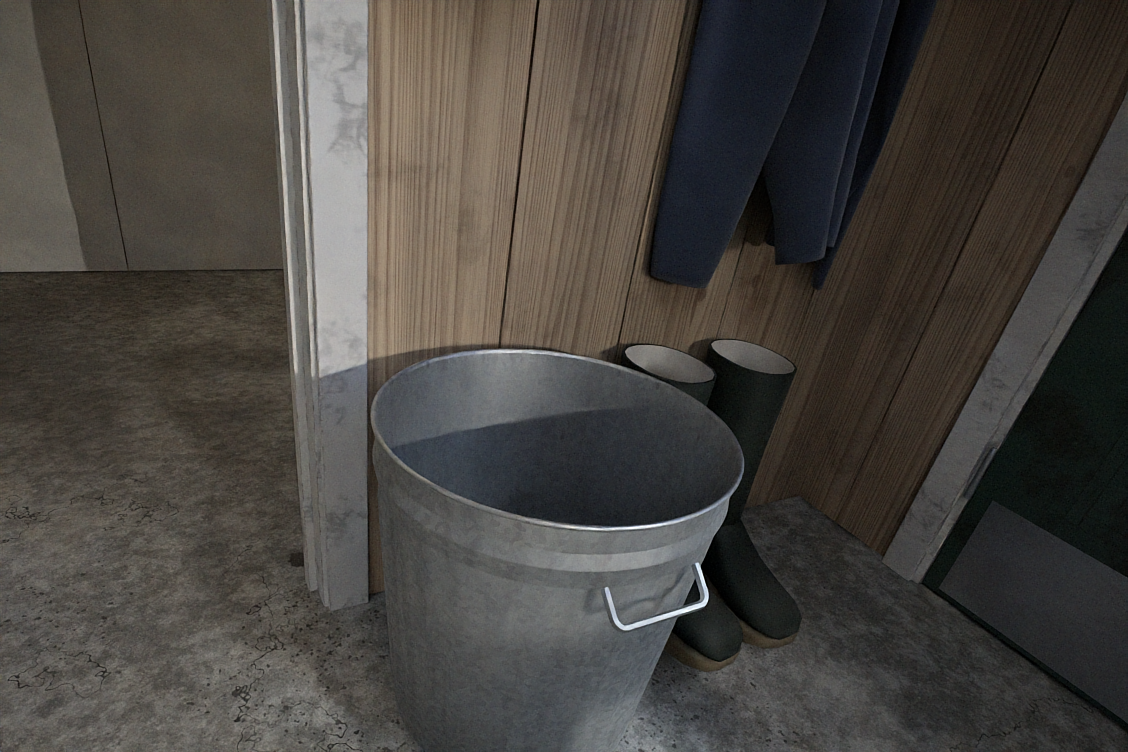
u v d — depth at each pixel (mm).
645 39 725
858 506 1283
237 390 1478
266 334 1769
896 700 946
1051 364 957
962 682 995
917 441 1157
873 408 1222
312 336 732
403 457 761
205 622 897
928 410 1130
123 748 727
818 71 738
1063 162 904
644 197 835
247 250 2175
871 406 1224
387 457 582
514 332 854
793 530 1295
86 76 1754
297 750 755
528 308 844
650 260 892
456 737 716
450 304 790
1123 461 897
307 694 822
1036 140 928
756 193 914
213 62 1866
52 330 1615
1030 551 1021
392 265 732
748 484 1029
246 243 2162
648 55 737
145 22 1751
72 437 1231
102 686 789
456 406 812
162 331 1697
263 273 2206
